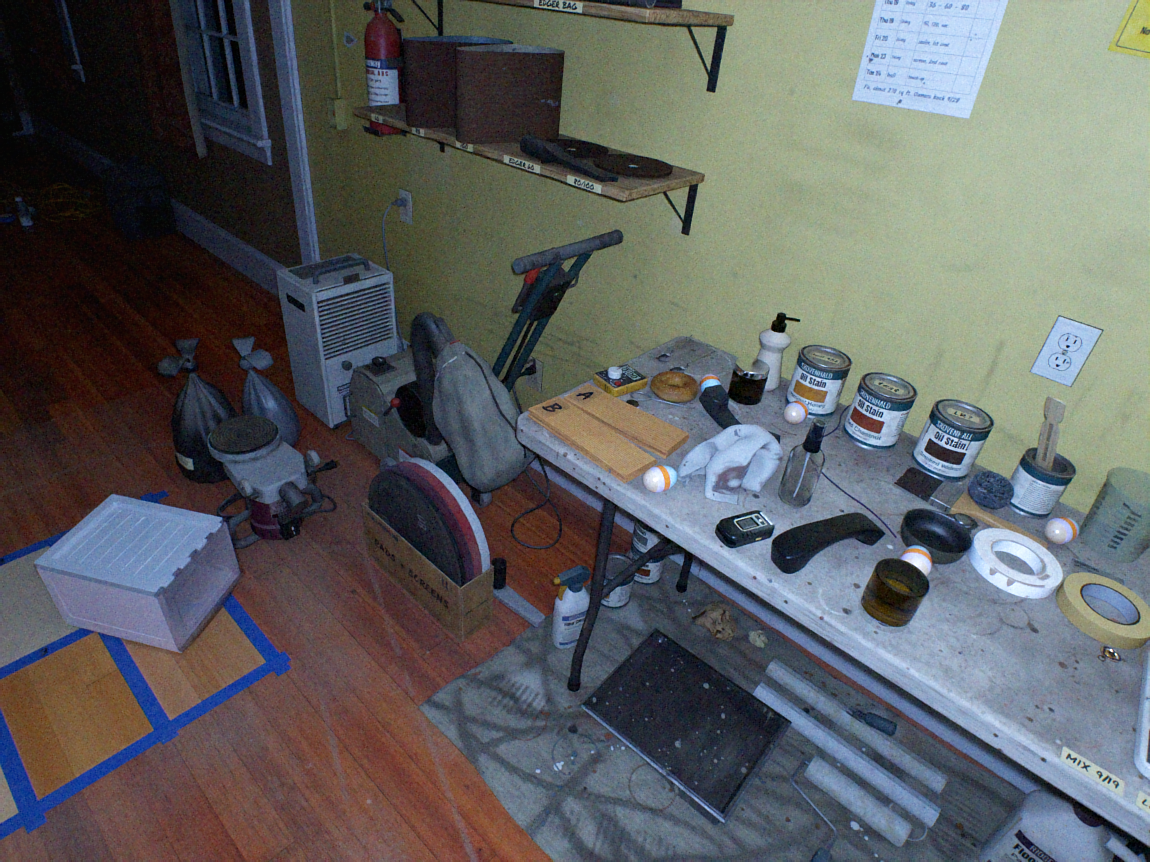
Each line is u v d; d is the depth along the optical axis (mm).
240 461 1861
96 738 1450
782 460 1273
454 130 1700
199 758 1437
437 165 2169
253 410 2271
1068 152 1066
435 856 1320
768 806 1454
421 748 1504
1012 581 1016
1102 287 1101
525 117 1617
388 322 2413
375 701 1590
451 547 1617
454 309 2397
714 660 1765
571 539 2104
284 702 1566
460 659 1708
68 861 1245
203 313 3159
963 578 1046
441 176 2176
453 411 1629
